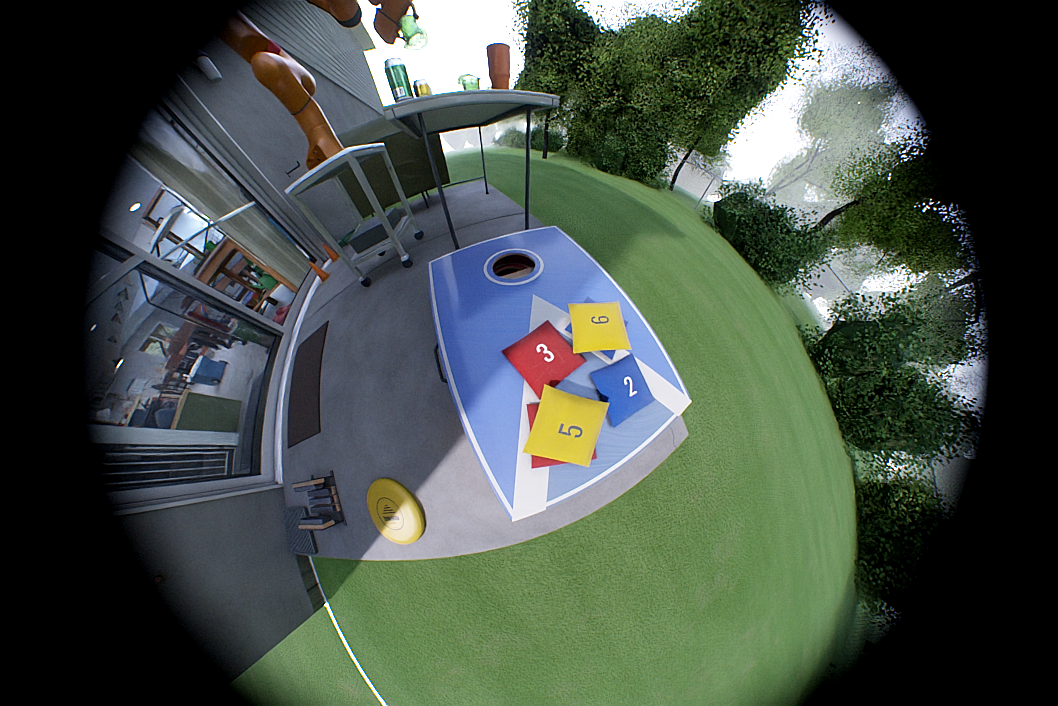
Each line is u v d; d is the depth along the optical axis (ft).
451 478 1.401
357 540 0.791
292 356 1.771
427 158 2.428
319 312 2.269
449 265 1.865
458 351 1.427
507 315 1.572
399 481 1.296
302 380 1.576
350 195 2.032
